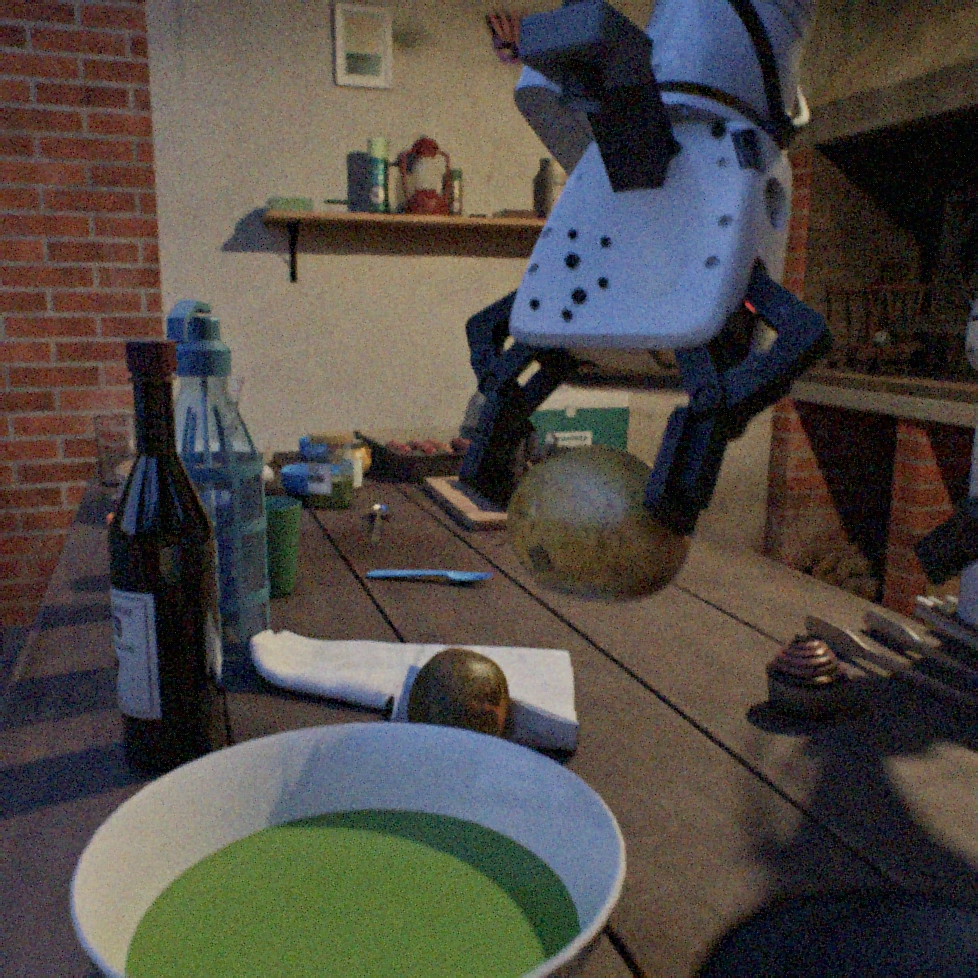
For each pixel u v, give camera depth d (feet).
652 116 1.203
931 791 2.206
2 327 9.507
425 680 2.263
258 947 1.405
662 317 1.182
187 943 1.413
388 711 2.621
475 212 10.794
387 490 5.695
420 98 10.383
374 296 10.606
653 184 1.253
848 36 11.871
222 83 9.741
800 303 1.138
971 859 1.936
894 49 10.365
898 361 12.394
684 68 1.262
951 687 2.653
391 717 2.583
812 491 12.356
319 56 9.985
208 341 2.689
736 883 1.852
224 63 9.714
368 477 6.114
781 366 1.124
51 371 9.717
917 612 3.439
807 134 11.469
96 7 9.272
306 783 1.764
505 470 1.331
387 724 1.808
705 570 4.025
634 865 1.909
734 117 1.245
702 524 12.461
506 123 10.725
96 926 1.304
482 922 1.464
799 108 1.384
